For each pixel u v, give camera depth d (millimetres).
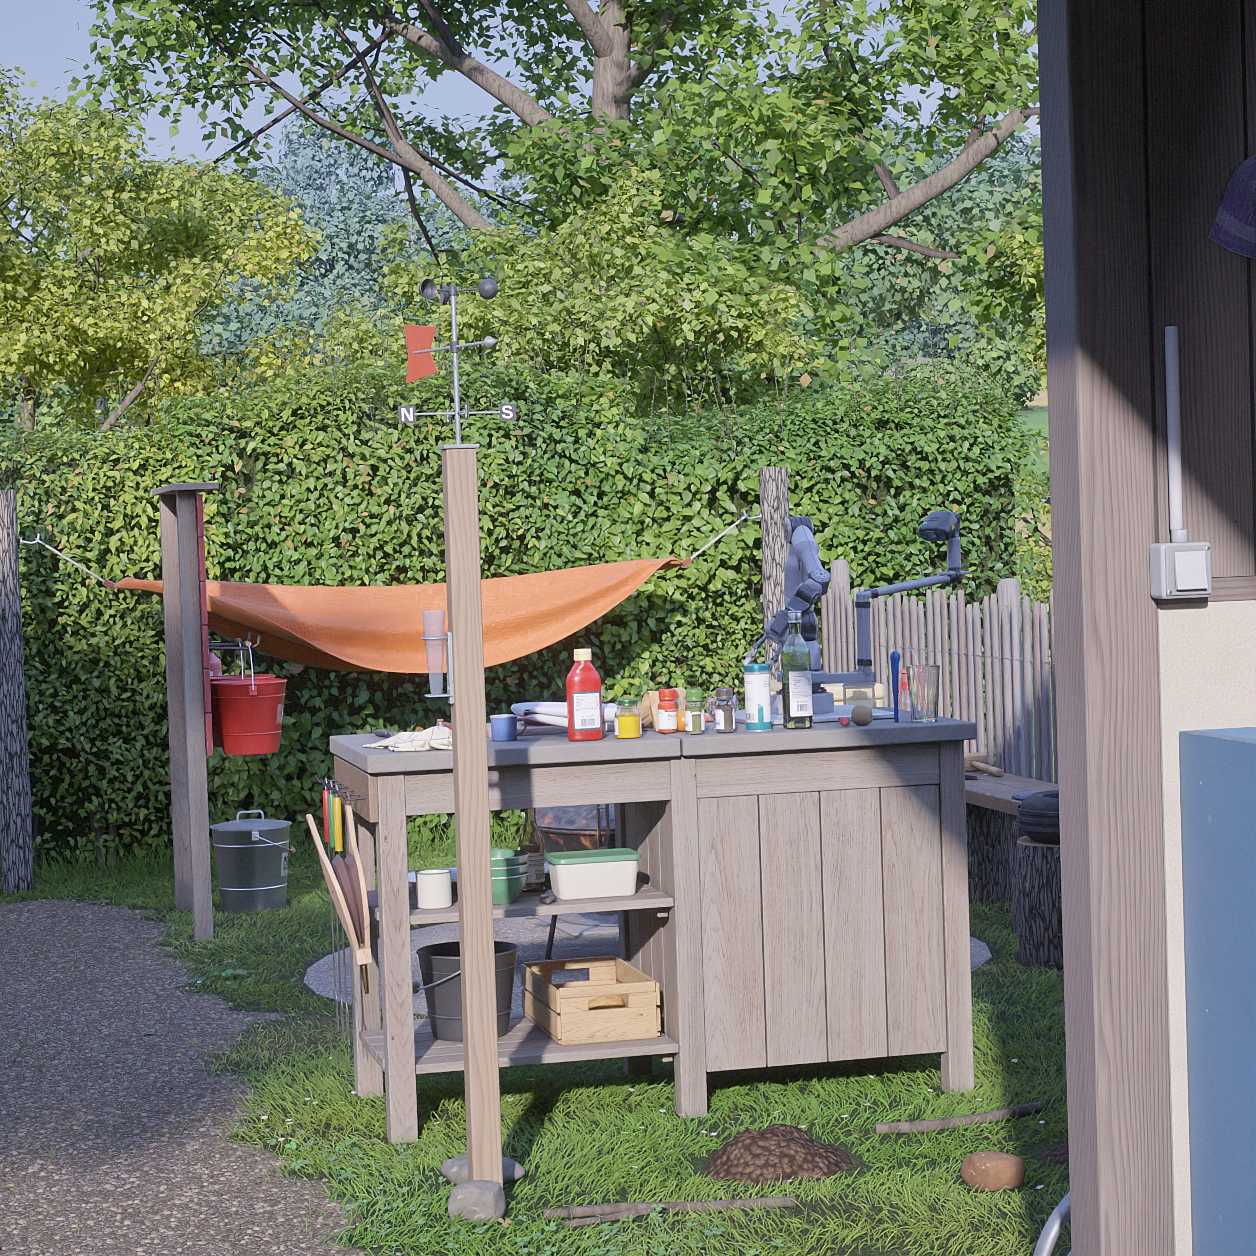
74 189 16893
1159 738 3347
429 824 11317
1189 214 3336
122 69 22768
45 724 10866
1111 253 3312
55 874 10734
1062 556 3374
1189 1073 3358
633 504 11442
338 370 11326
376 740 6241
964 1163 5379
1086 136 3299
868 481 11796
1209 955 3290
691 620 11544
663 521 11570
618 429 11499
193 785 8929
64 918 9622
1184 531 3312
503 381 11752
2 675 10316
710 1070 6077
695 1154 5703
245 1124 6156
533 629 10723
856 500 11803
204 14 22830
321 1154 5833
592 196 20962
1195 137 3335
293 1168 5708
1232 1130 3249
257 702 8986
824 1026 6139
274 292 17161
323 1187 5538
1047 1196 5212
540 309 17027
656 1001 6128
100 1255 5071
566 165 20754
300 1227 5224
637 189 20008
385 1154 5721
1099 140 3303
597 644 11400
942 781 6182
